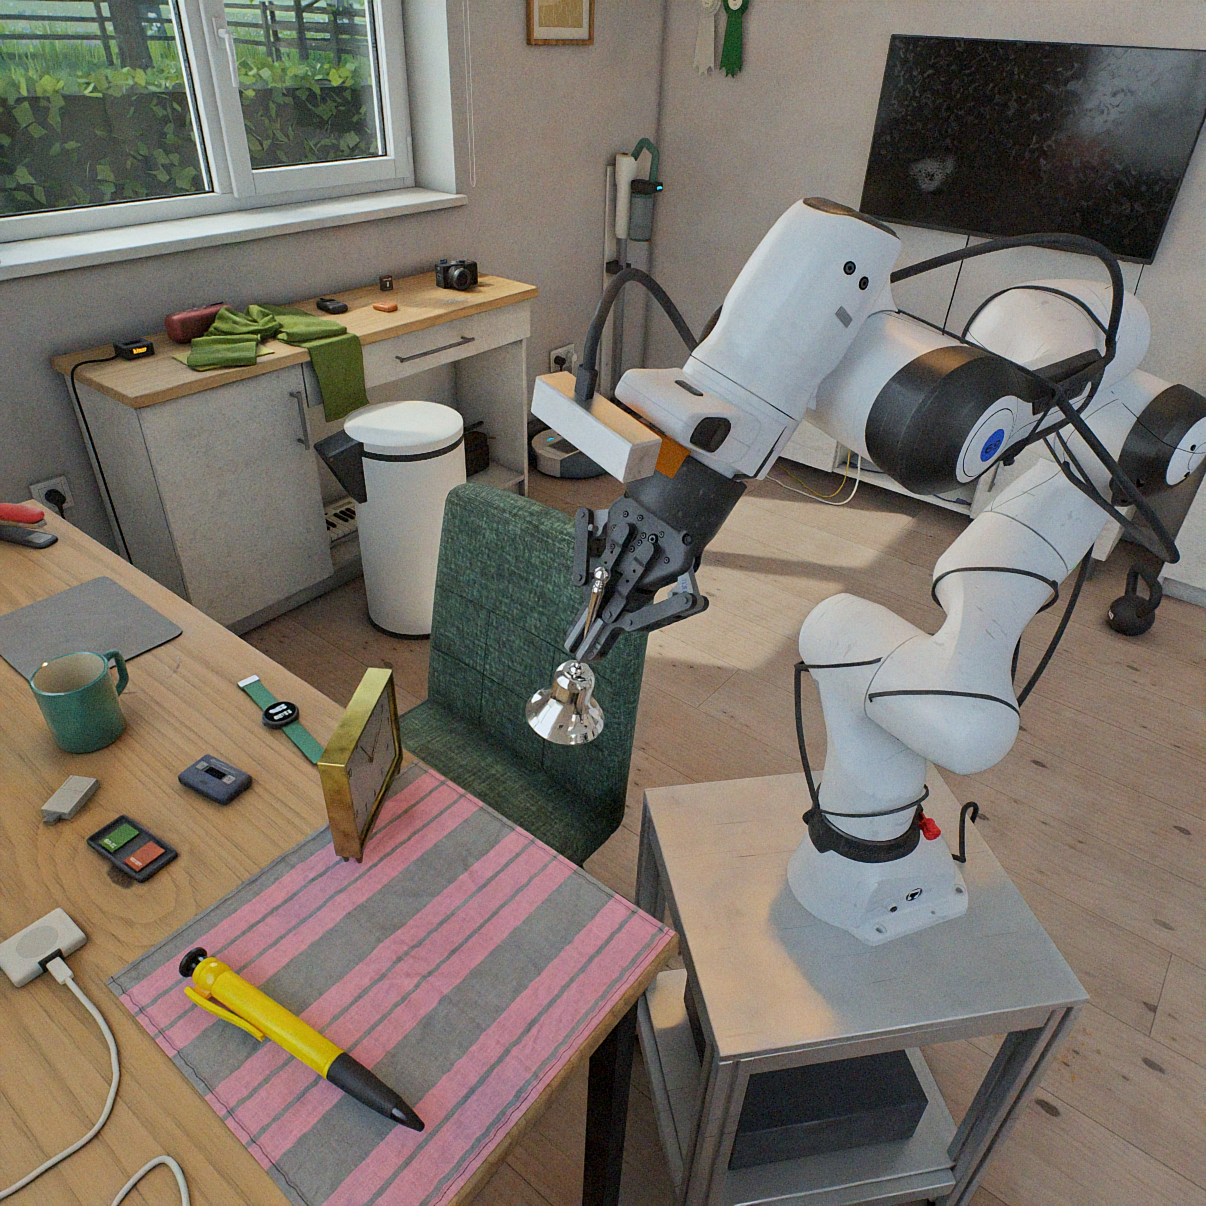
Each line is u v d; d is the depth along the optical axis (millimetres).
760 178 3429
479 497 1368
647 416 544
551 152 3188
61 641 1224
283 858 932
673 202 3704
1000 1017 993
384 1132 711
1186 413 796
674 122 3552
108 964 826
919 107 2901
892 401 568
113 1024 778
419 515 2283
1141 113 2552
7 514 1411
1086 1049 1562
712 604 2701
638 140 3540
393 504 2256
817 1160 1254
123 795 1000
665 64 3474
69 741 1036
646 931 876
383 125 2845
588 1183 1123
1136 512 3093
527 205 3190
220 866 923
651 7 3319
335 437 2222
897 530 3142
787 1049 949
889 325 597
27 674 1163
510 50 2876
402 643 2476
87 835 951
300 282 2586
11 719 1096
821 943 1050
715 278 3731
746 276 566
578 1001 812
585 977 832
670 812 1213
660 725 2232
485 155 2954
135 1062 751
